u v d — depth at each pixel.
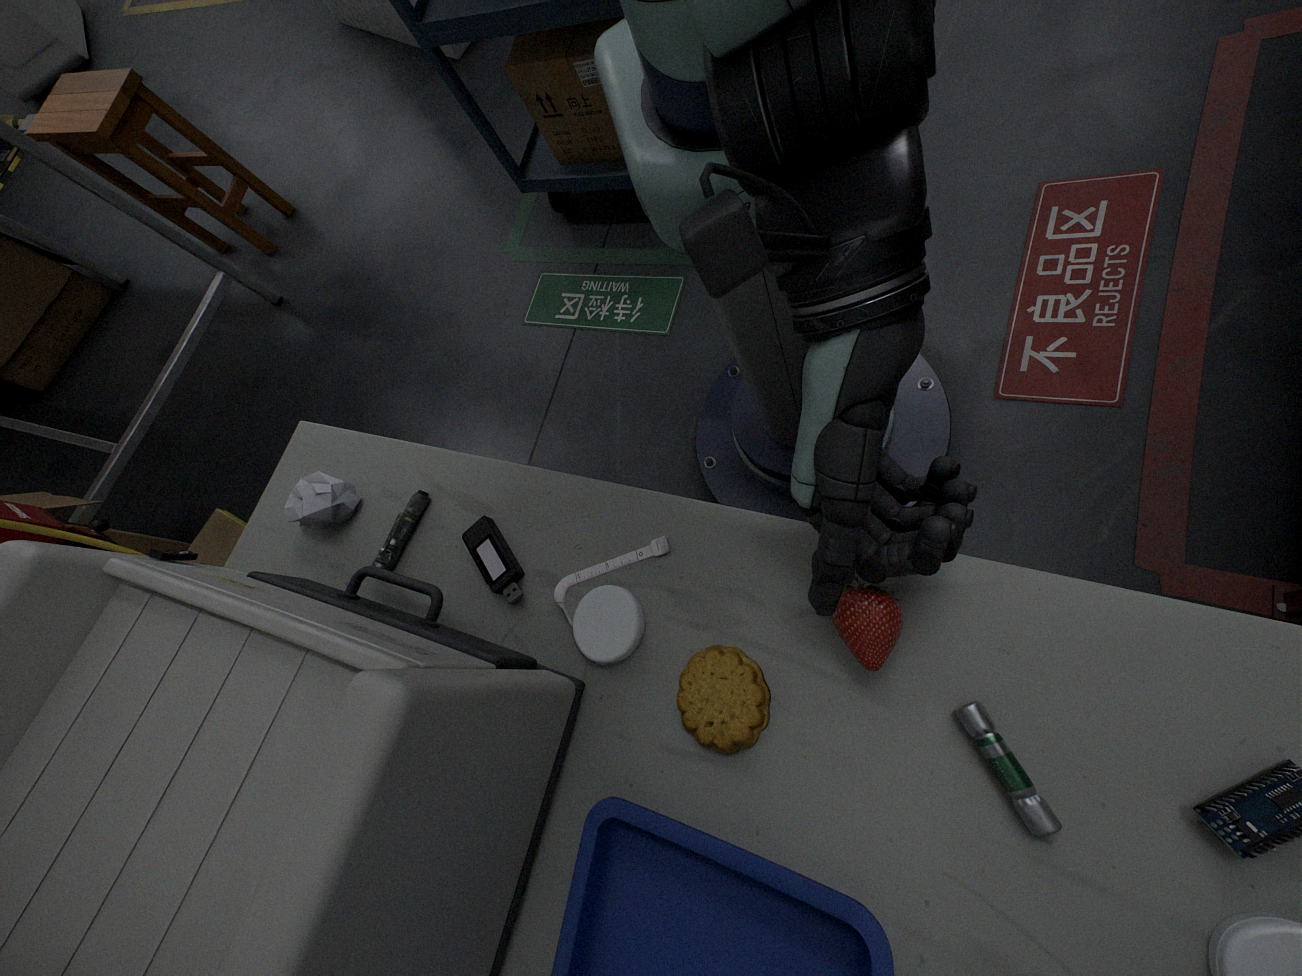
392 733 0.232
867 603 0.305
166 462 1.887
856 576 0.345
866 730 0.319
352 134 2.153
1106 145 1.148
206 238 2.134
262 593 0.373
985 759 0.299
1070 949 0.271
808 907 0.300
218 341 2.019
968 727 0.296
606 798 0.335
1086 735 0.290
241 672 0.323
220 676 0.328
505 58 1.970
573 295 1.526
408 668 0.276
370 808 0.229
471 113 1.344
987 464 1.027
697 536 0.390
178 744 0.321
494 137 1.403
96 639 0.371
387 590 0.472
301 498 0.491
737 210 0.172
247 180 1.996
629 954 0.324
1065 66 1.231
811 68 0.212
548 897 0.351
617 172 1.406
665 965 0.316
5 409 2.285
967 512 0.278
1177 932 0.264
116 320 2.264
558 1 1.049
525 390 1.479
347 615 0.371
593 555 0.414
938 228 1.211
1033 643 0.307
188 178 2.086
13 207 2.827
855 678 0.328
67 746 0.347
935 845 0.295
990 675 0.308
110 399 2.104
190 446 1.876
